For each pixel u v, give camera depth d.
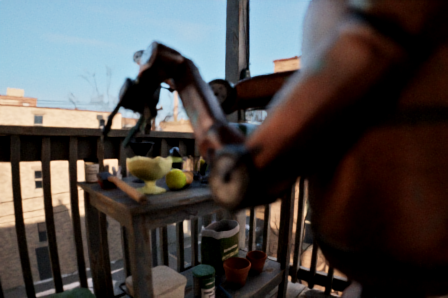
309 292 1.432
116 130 1.084
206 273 1.016
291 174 0.304
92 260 0.925
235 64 1.772
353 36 0.200
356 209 0.271
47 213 0.874
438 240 0.209
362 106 0.221
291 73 0.637
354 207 0.274
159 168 0.762
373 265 0.256
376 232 0.251
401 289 0.241
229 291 1.165
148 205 0.612
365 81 0.204
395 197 0.233
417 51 0.174
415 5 0.148
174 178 0.839
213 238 1.317
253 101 0.678
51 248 0.880
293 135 0.271
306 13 0.356
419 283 0.225
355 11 0.209
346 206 0.285
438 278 0.213
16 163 0.782
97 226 0.948
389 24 0.165
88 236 0.919
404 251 0.230
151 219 0.691
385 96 0.215
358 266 0.277
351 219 0.279
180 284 0.900
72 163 0.957
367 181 0.256
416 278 0.226
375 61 0.192
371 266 0.259
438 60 0.198
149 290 0.671
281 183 0.319
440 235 0.207
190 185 0.966
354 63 0.207
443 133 0.200
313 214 0.373
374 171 0.249
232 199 0.347
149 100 0.576
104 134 0.619
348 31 0.204
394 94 0.215
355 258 0.277
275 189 0.332
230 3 1.790
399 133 0.226
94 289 0.936
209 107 0.465
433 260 0.213
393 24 0.163
